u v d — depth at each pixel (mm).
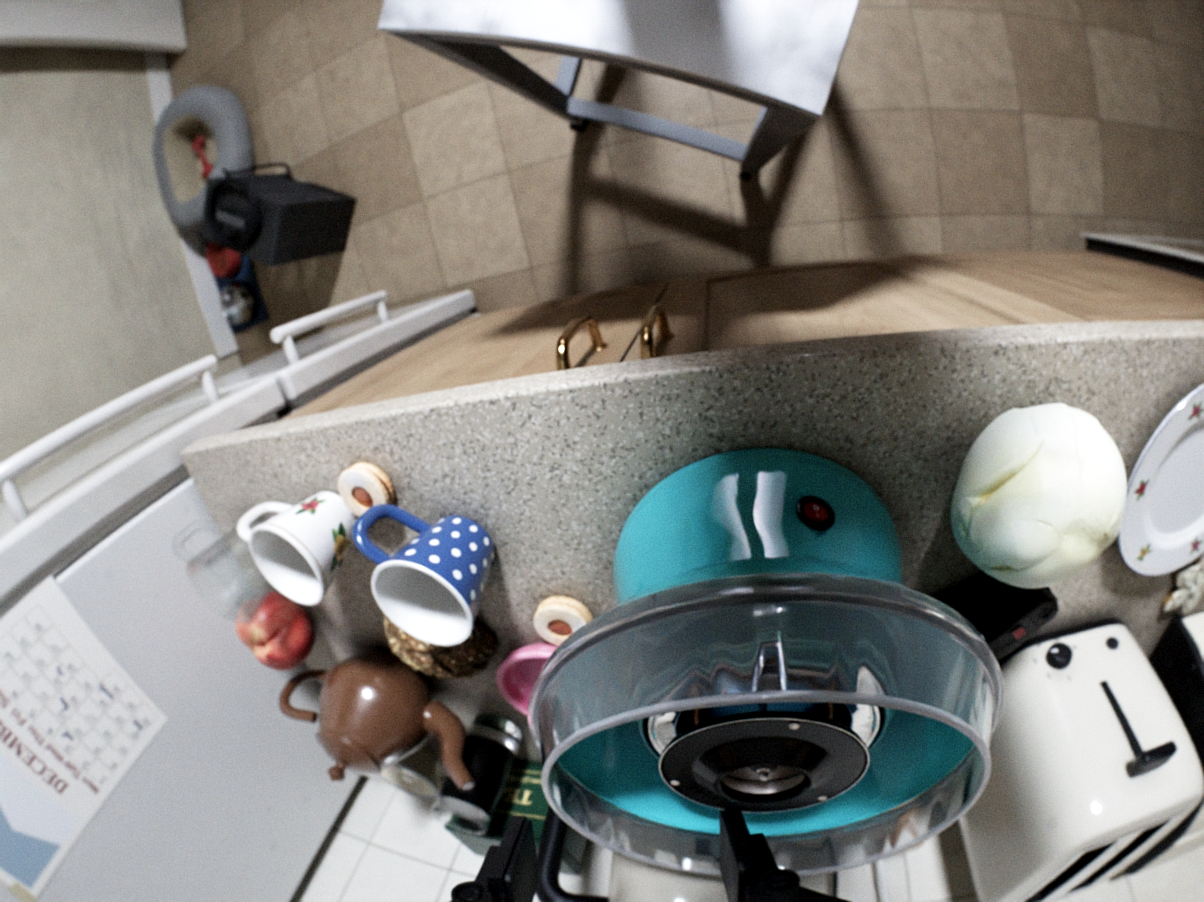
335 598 483
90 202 886
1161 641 295
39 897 159
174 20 889
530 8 324
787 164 948
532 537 379
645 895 284
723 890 280
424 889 501
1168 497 238
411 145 1077
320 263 1278
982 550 227
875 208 946
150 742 352
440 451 359
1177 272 500
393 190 1142
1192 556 242
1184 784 154
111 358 1021
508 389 332
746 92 339
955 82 757
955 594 320
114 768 300
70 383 892
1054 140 740
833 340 292
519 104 992
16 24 409
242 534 360
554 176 1063
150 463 419
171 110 945
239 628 443
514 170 1071
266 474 419
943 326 391
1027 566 205
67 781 245
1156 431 218
